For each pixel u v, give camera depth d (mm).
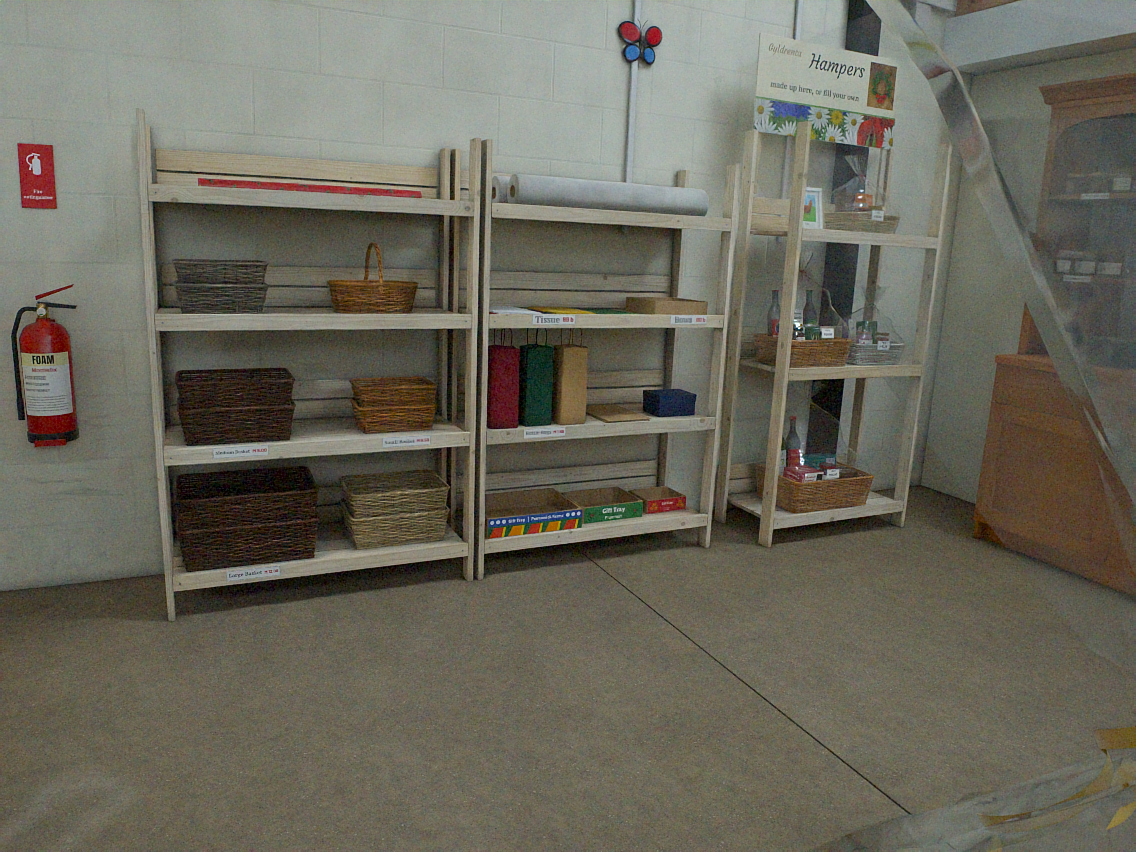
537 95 3171
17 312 2500
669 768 1968
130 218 2669
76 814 1698
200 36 2641
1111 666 2541
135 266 2706
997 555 3507
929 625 2801
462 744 2029
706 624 2751
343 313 2769
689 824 1773
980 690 2377
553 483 3551
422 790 1848
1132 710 2282
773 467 3430
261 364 2947
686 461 3848
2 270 2543
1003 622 2842
